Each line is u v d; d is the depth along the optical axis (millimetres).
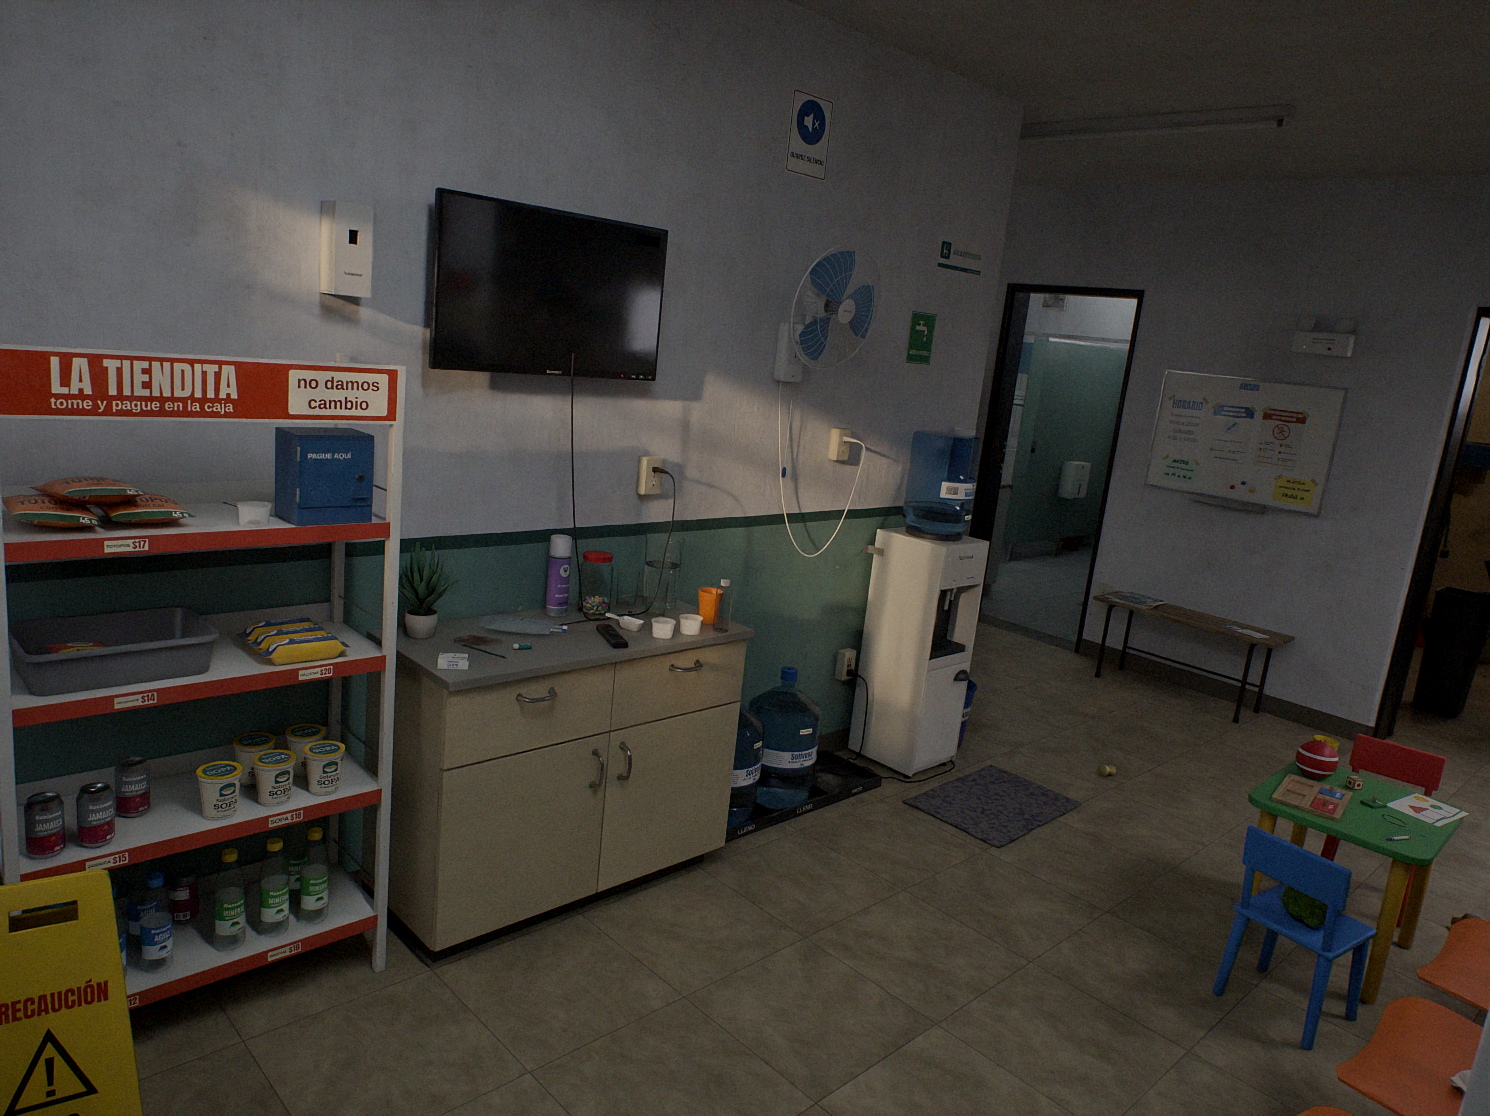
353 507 2320
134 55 2100
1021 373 10367
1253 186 5289
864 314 3500
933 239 4002
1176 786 4335
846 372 3823
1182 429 5627
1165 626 5788
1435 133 3987
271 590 2536
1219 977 2877
